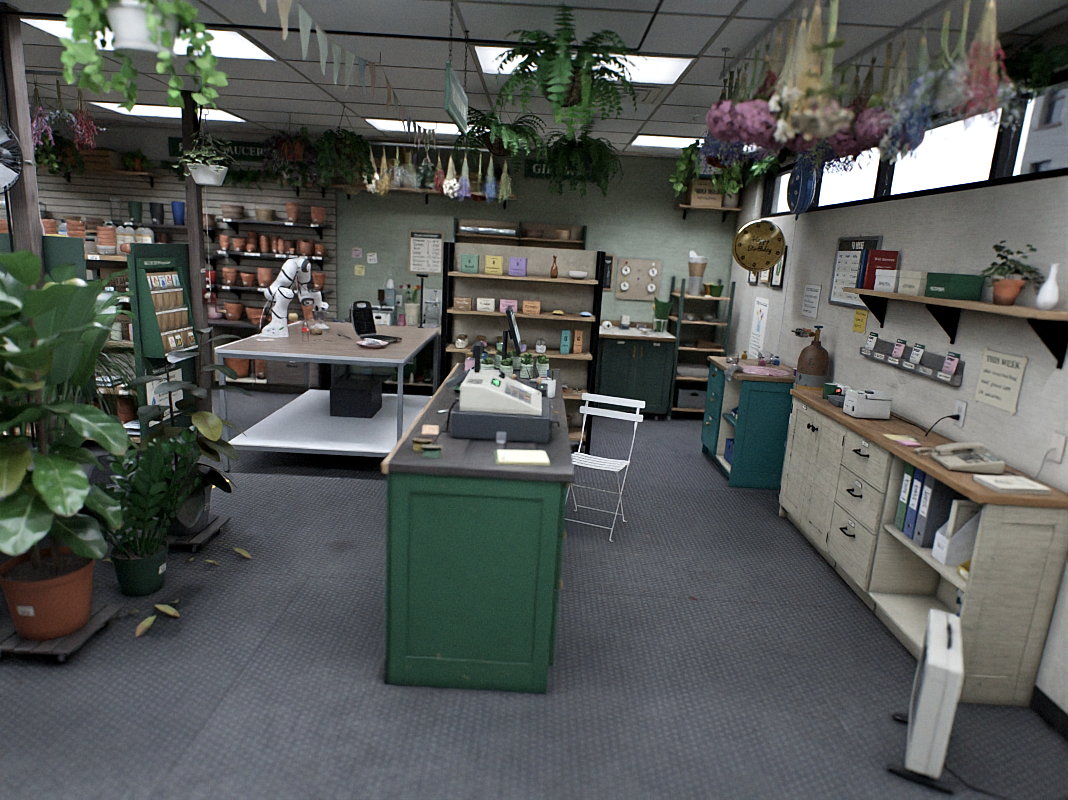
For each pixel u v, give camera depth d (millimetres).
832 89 2129
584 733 2458
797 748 2446
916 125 2626
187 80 4906
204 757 2240
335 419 5617
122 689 2544
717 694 2723
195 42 2421
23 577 2658
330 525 4099
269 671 2699
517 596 2574
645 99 4580
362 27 3431
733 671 2882
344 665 2765
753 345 6571
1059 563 2619
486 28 3329
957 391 3363
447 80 2855
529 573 2552
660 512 4625
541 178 7308
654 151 6916
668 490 5070
